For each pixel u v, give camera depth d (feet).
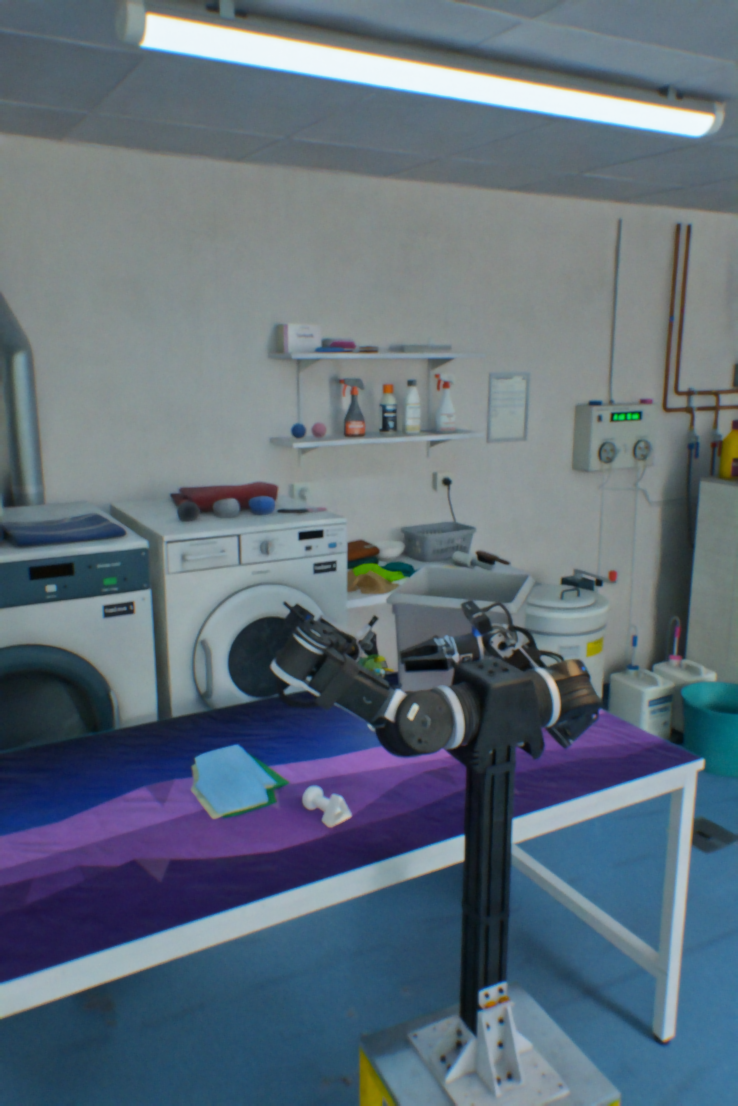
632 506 14.737
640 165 10.652
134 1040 7.683
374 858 5.689
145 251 10.168
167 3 5.407
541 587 12.783
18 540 7.652
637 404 13.850
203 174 10.316
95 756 7.087
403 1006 8.078
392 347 11.963
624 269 13.661
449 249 12.096
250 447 11.252
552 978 8.442
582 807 6.493
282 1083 7.240
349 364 11.701
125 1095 7.127
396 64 6.192
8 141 9.291
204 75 7.147
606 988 8.316
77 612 7.766
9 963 4.727
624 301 13.786
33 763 6.968
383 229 11.561
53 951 4.819
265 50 5.763
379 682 4.638
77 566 7.675
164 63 6.851
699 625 14.393
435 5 5.665
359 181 11.270
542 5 5.664
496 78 6.589
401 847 5.815
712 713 12.144
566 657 11.974
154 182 10.071
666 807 11.566
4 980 4.602
